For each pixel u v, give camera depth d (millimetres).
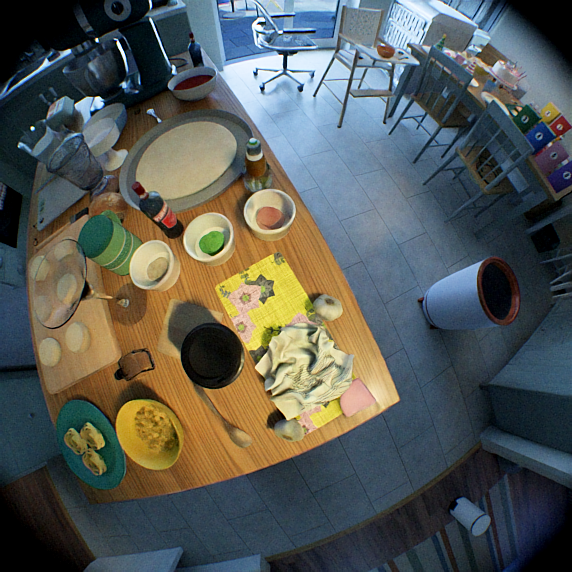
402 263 1399
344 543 991
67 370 328
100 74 364
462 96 972
